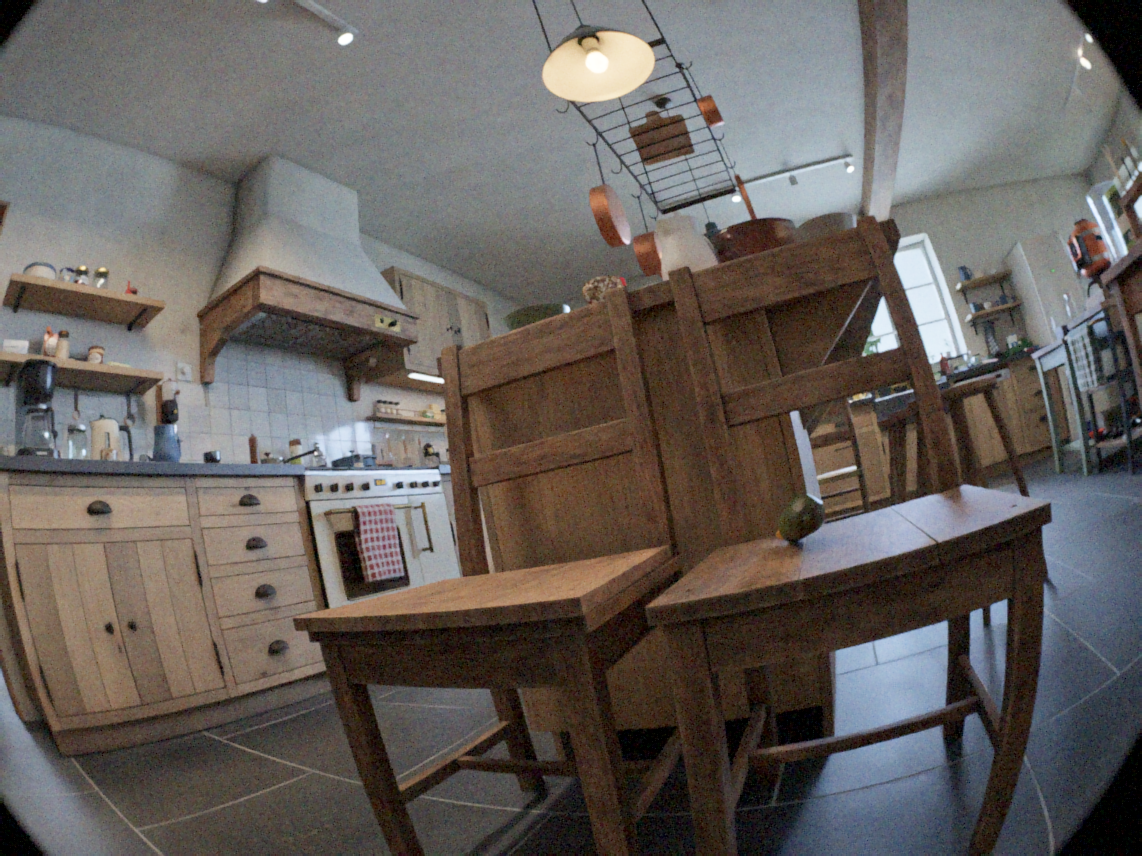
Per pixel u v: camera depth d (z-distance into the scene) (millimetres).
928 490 1656
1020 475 1223
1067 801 249
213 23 1538
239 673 1630
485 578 923
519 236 4399
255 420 2677
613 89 1449
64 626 1066
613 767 538
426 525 2678
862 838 516
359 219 3607
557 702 1103
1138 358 785
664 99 2878
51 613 1035
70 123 1575
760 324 981
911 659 1113
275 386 2848
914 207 4461
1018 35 1673
